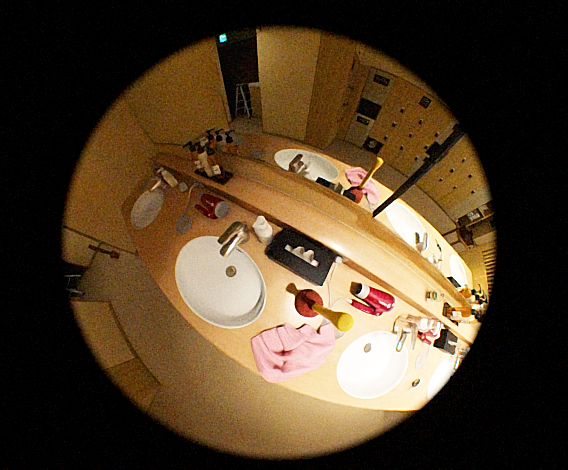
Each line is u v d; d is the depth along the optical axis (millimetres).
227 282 569
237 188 495
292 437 428
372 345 438
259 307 489
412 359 284
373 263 380
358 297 431
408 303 400
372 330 374
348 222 419
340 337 370
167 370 682
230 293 549
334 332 379
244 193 484
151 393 409
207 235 524
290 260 414
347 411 550
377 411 474
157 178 610
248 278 576
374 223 344
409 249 312
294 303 421
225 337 371
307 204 465
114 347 479
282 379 309
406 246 314
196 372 735
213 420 486
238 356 345
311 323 399
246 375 776
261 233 416
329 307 416
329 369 323
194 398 589
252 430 471
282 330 370
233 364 815
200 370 751
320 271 400
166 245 501
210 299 524
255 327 392
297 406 632
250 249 503
